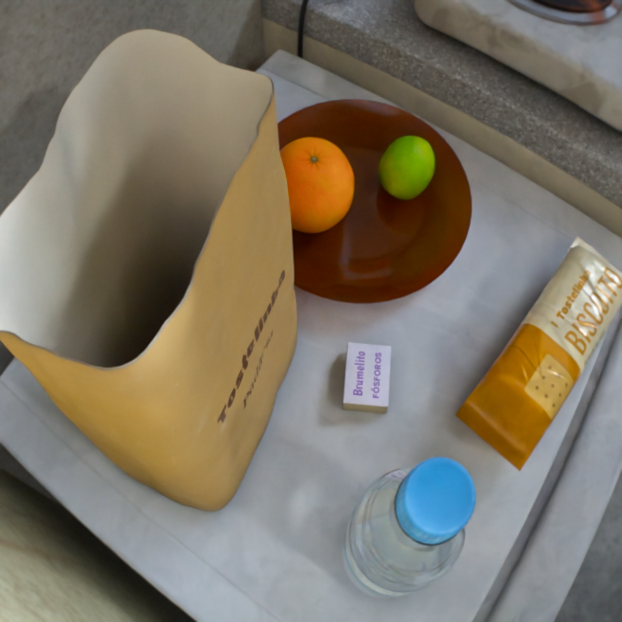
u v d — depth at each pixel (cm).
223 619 43.3
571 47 52.0
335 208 51.4
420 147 54.1
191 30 58.8
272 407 48.7
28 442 49.3
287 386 50.8
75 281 35.9
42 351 23.8
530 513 47.2
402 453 48.2
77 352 38.6
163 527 46.4
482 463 47.6
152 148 38.6
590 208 59.0
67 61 46.6
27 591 29.5
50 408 50.5
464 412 46.4
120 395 26.5
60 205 31.5
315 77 64.9
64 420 50.1
